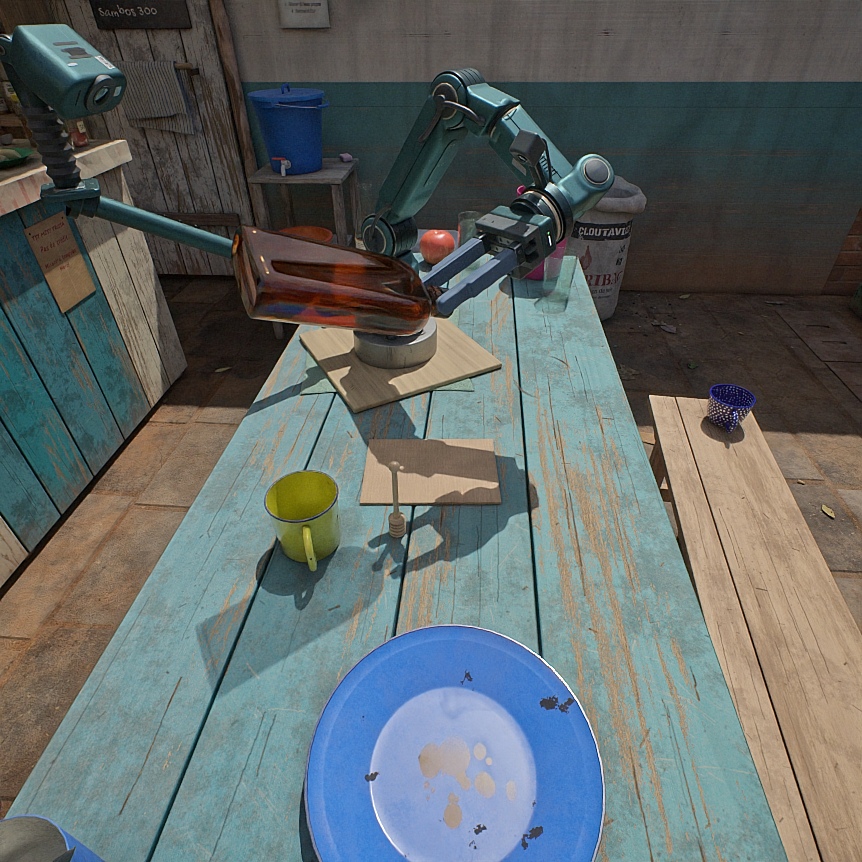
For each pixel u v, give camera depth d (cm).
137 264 190.1
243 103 245.2
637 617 55.2
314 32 232.2
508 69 234.5
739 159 248.0
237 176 267.5
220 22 225.8
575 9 220.1
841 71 225.2
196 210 279.7
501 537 63.6
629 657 51.8
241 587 58.5
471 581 58.8
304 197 274.8
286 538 58.3
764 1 213.7
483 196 267.2
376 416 82.6
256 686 49.8
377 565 60.5
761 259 274.6
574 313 109.7
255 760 44.9
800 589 91.5
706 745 45.6
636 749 45.4
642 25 221.4
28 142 173.9
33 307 146.4
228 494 69.7
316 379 90.7
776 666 80.9
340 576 59.4
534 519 65.8
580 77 234.1
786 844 63.7
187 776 44.0
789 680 79.2
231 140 257.6
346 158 244.5
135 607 56.6
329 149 260.0
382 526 65.1
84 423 167.6
